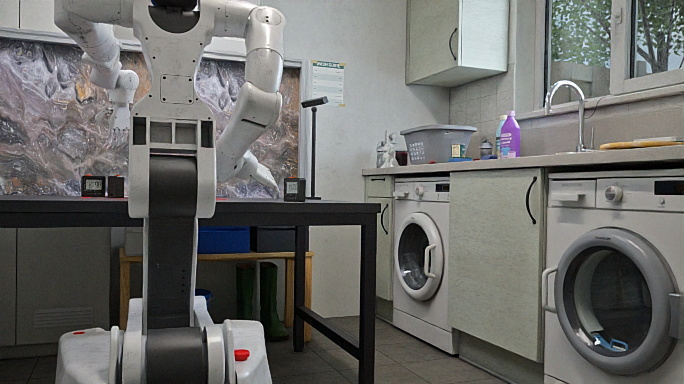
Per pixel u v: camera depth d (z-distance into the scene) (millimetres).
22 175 2266
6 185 2246
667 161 1611
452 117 3643
